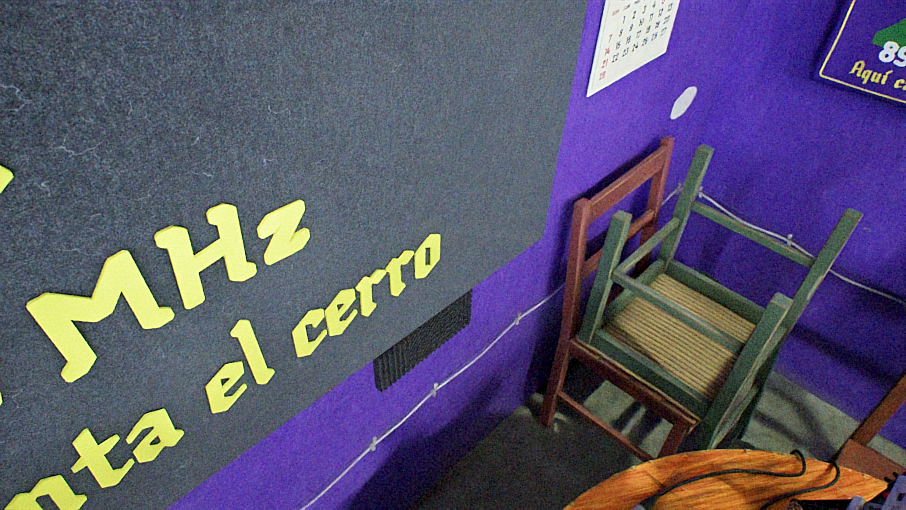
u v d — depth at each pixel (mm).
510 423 2097
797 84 1762
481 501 1905
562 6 1090
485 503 1901
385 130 935
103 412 830
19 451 768
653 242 1723
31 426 762
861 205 1796
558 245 1674
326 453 1364
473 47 980
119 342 790
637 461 2011
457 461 1987
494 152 1175
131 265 738
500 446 2036
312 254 962
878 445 2073
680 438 1663
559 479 1961
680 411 1617
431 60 928
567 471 1981
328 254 988
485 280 1477
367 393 1356
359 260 1053
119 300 758
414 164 1025
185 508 1108
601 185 1671
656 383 1634
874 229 1803
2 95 561
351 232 1000
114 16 593
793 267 2031
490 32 990
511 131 1179
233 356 954
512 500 1910
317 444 1317
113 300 746
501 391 1942
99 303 734
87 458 844
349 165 919
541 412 2060
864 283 1896
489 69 1036
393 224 1068
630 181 1634
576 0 1110
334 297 1056
